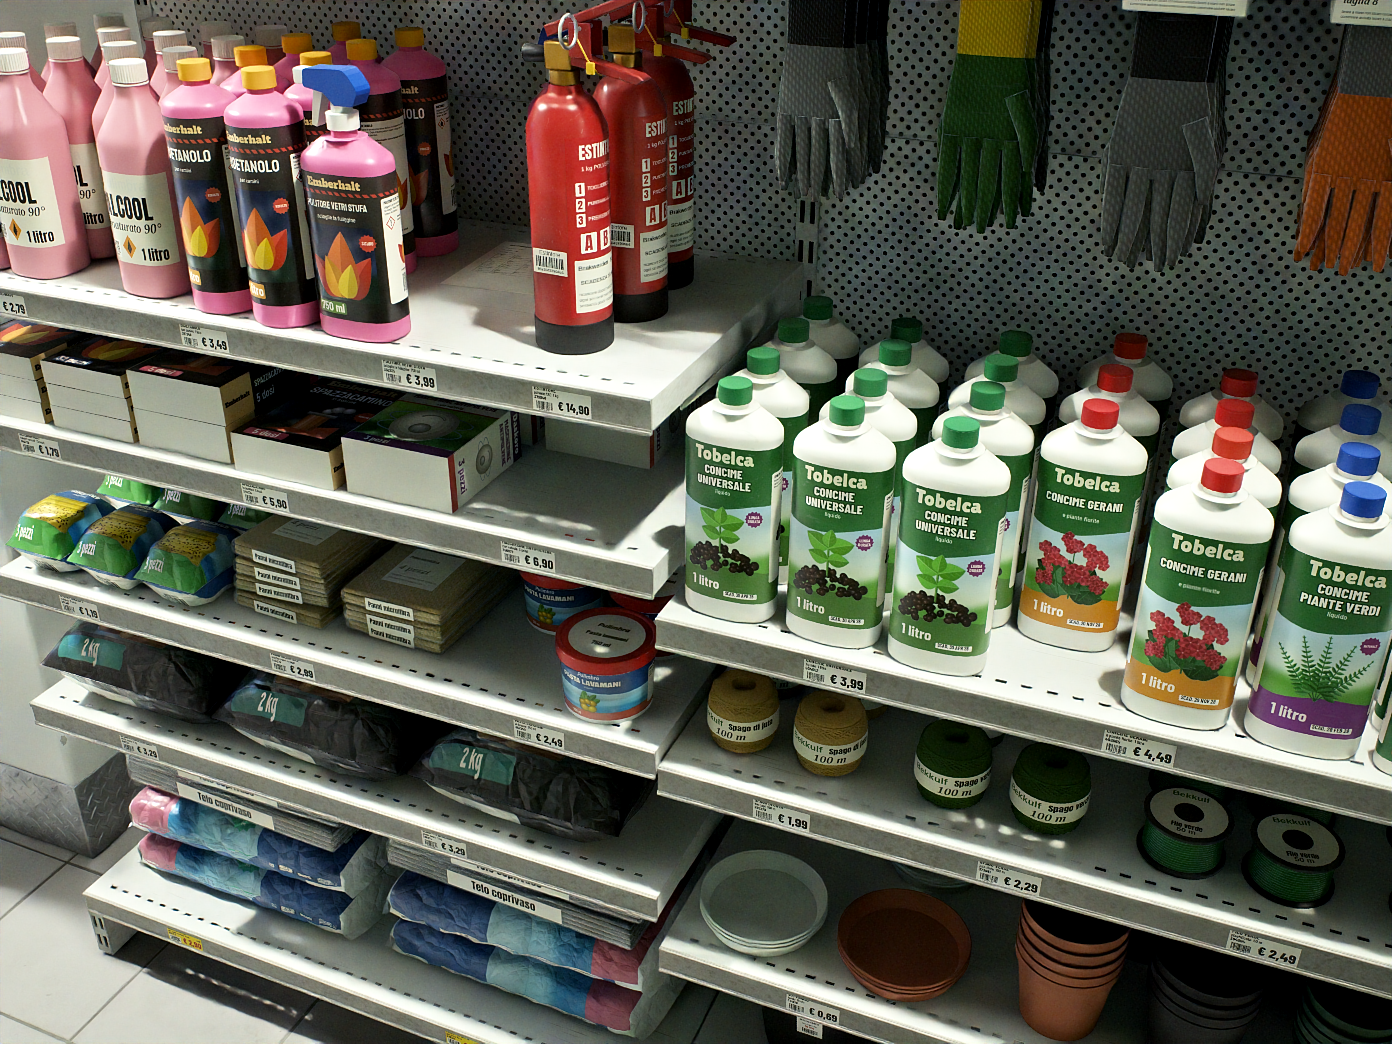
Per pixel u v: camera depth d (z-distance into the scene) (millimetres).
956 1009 1588
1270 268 1493
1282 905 1351
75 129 1623
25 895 2349
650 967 1854
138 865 2203
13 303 1619
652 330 1492
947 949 1649
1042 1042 1546
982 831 1446
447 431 1544
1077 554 1340
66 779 2350
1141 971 1639
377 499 1548
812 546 1351
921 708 1360
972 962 1651
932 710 1356
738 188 1733
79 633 1932
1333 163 1141
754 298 1585
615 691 1551
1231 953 1343
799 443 1317
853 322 1715
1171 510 1197
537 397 1378
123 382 1639
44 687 2257
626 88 1401
